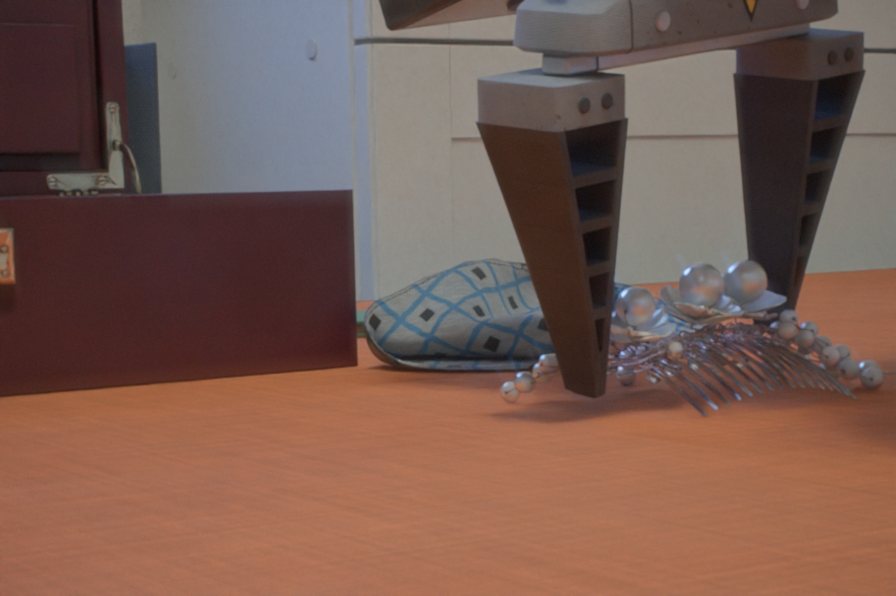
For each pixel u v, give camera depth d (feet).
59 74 2.852
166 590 1.081
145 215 2.225
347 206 2.376
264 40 4.470
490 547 1.184
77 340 2.184
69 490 1.455
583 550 1.167
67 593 1.080
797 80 1.944
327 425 1.811
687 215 4.568
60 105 2.853
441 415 1.867
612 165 1.744
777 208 1.992
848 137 4.837
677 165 4.547
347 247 2.378
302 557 1.167
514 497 1.370
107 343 2.205
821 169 1.987
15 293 2.141
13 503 1.400
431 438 1.700
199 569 1.138
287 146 4.401
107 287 2.202
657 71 4.492
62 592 1.083
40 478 1.520
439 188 4.183
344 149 4.176
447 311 2.348
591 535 1.215
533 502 1.346
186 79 4.846
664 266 4.537
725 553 1.146
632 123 4.458
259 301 2.312
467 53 4.209
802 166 1.961
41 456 1.648
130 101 4.242
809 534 1.200
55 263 2.166
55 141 2.848
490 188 4.266
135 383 2.226
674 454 1.563
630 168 4.472
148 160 4.213
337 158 4.205
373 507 1.342
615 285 2.570
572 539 1.203
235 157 4.632
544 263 1.770
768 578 1.072
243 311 2.301
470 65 4.214
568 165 1.688
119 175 2.924
